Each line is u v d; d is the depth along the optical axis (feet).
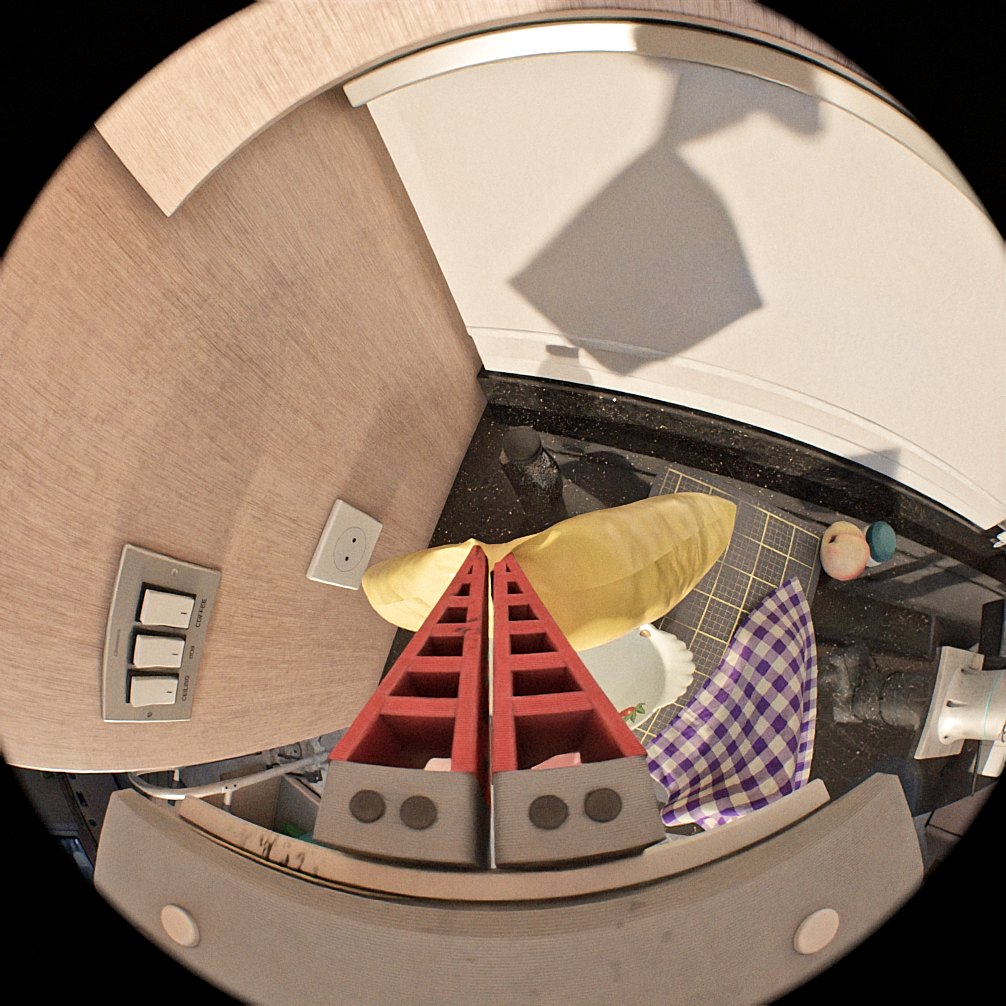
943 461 0.708
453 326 1.404
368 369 1.029
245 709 0.778
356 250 0.792
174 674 0.525
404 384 1.227
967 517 0.778
